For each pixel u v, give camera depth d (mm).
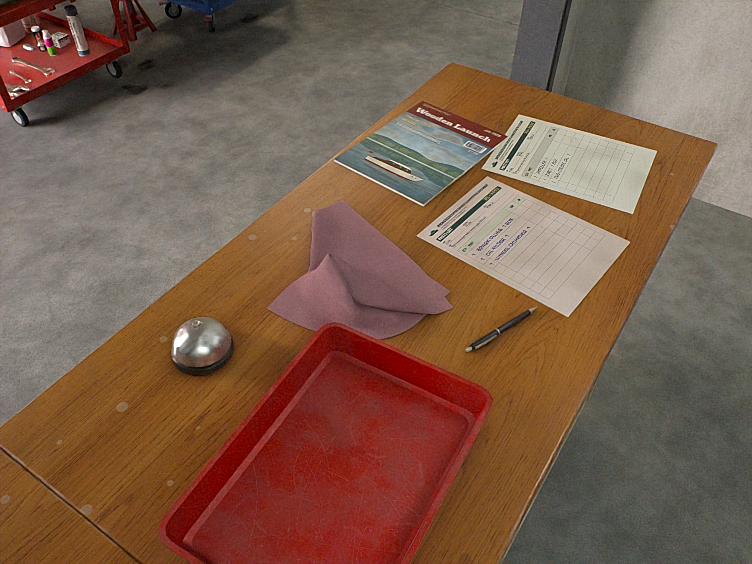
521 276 1014
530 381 875
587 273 1019
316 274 959
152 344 915
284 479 770
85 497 756
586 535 1704
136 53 3572
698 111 2488
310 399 849
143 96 3252
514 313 961
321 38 3714
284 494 757
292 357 901
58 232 2529
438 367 828
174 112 3148
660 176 1201
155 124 3073
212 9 3615
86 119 3099
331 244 1058
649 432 1922
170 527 690
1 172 2800
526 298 982
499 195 1156
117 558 707
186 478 773
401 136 1280
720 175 2587
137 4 3651
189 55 3560
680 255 2460
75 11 3113
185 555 660
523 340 925
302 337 926
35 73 3132
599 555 1668
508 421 831
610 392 2020
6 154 2894
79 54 3257
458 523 737
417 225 1099
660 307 2272
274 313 958
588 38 2558
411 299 976
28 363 2085
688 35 2349
